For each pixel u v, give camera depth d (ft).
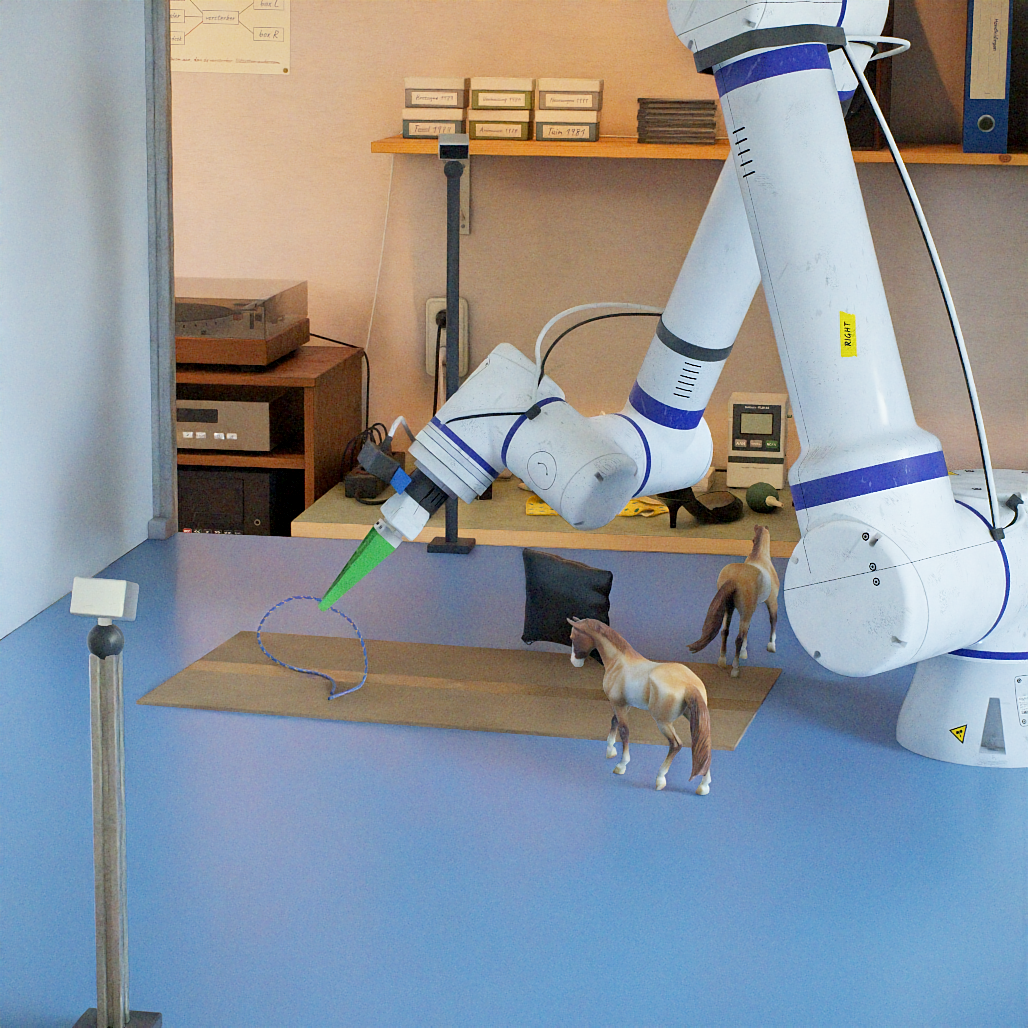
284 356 16.442
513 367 9.781
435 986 7.005
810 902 7.682
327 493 15.696
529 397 9.738
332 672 10.147
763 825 8.386
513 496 15.664
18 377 10.742
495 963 7.175
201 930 7.402
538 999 6.923
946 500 8.641
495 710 9.638
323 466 15.926
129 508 12.319
